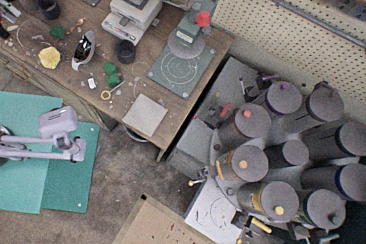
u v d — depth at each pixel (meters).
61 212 2.008
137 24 1.326
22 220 1.993
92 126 2.161
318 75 1.277
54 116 0.714
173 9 1.419
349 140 1.020
